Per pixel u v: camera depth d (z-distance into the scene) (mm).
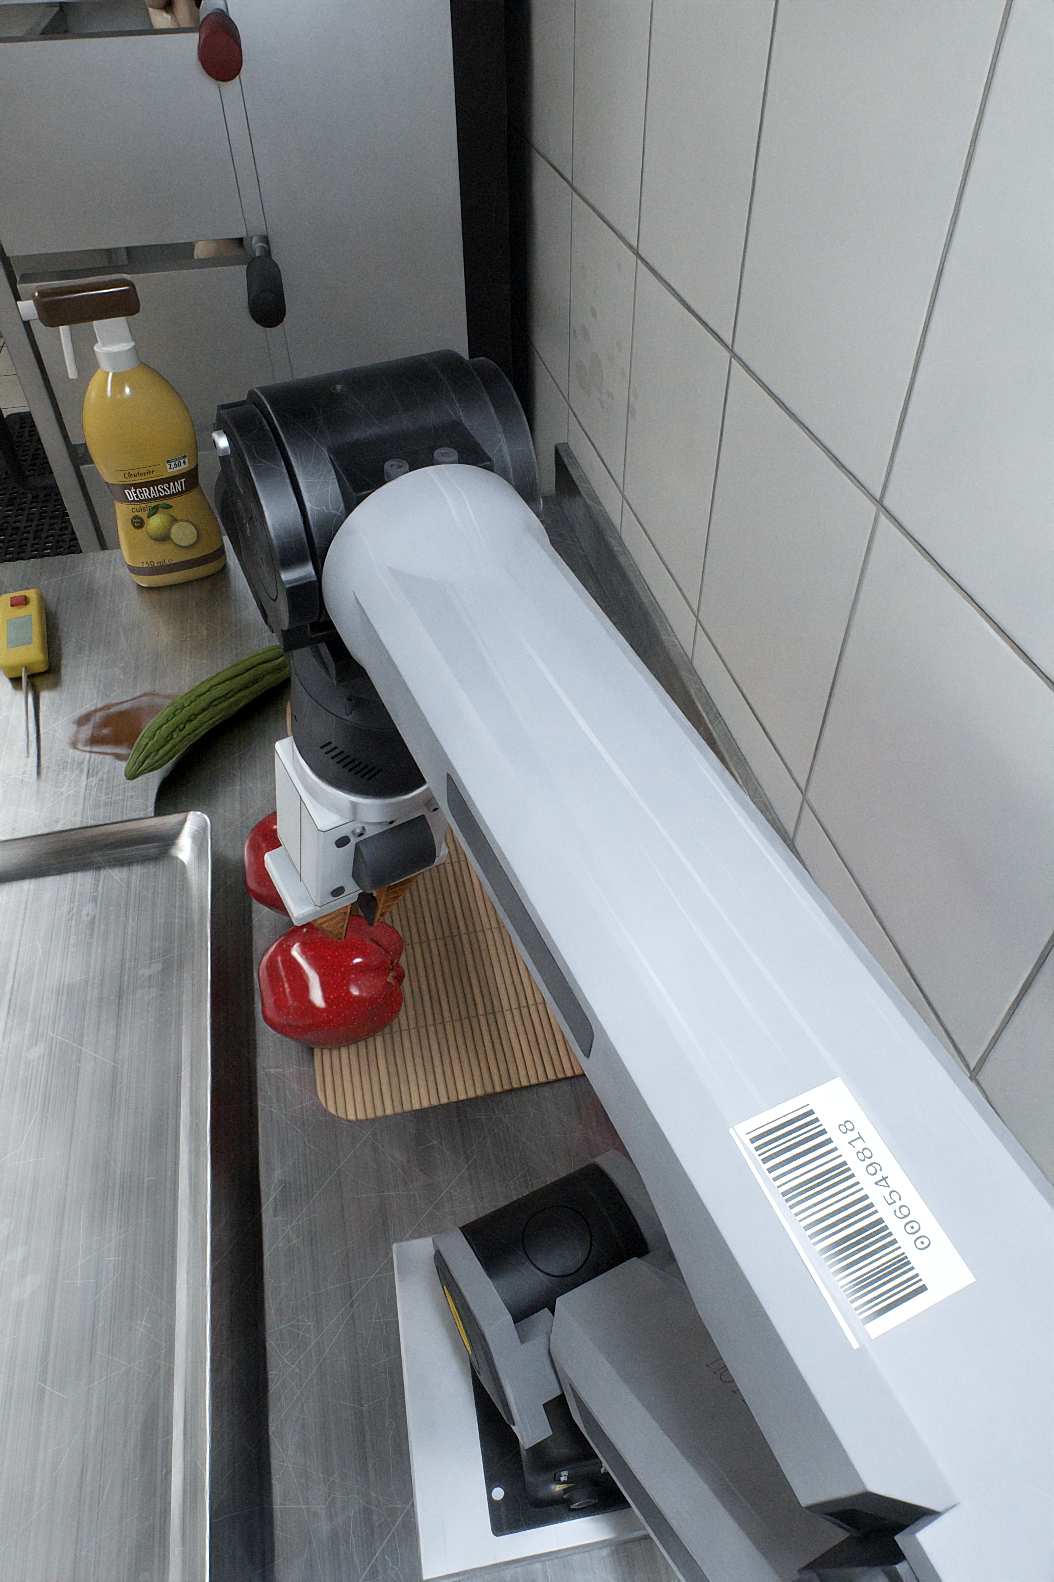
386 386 241
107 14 1543
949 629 448
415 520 216
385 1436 472
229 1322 509
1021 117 355
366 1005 568
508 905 188
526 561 220
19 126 902
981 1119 145
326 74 924
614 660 201
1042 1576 112
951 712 457
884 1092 147
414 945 672
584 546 1020
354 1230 541
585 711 192
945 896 487
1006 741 421
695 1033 152
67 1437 470
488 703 193
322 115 945
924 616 465
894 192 435
